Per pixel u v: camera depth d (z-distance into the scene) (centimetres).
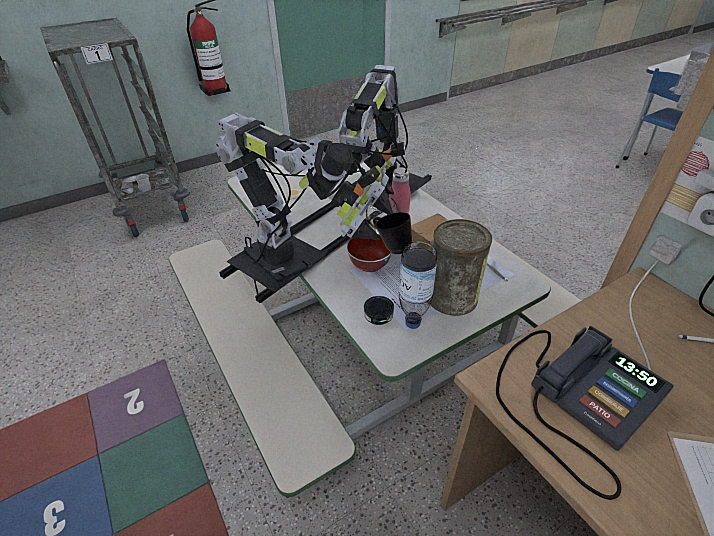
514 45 435.9
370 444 166.4
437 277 120.2
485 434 124.0
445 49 395.1
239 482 156.7
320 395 137.8
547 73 481.6
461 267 113.6
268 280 134.2
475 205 287.9
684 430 89.6
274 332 157.6
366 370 191.8
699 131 103.1
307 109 355.9
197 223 278.5
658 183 114.9
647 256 125.2
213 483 156.6
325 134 374.5
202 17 271.2
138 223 279.8
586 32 481.1
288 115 350.2
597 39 497.3
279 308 213.7
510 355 104.6
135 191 265.1
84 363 197.6
